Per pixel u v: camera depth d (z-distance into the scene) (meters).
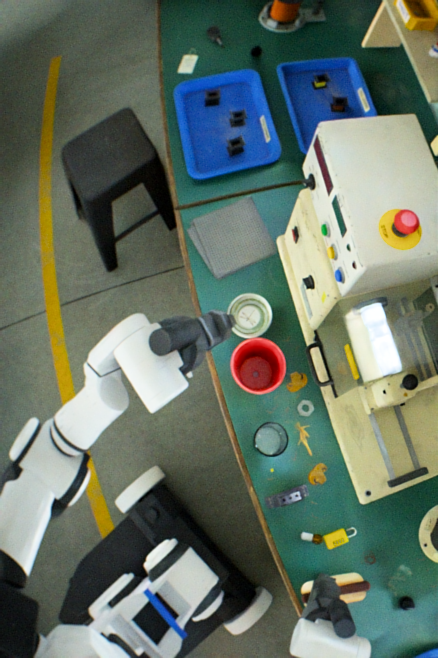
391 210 0.771
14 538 0.483
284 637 1.637
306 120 1.166
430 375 1.056
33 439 0.565
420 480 1.121
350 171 0.754
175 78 1.035
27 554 0.497
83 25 1.546
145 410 1.574
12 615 0.410
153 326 0.606
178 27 1.047
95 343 1.524
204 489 1.620
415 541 1.123
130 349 0.568
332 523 1.056
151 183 1.333
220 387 1.005
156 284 1.645
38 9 1.402
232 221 1.050
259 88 1.096
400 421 1.115
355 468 1.067
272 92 1.141
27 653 0.402
